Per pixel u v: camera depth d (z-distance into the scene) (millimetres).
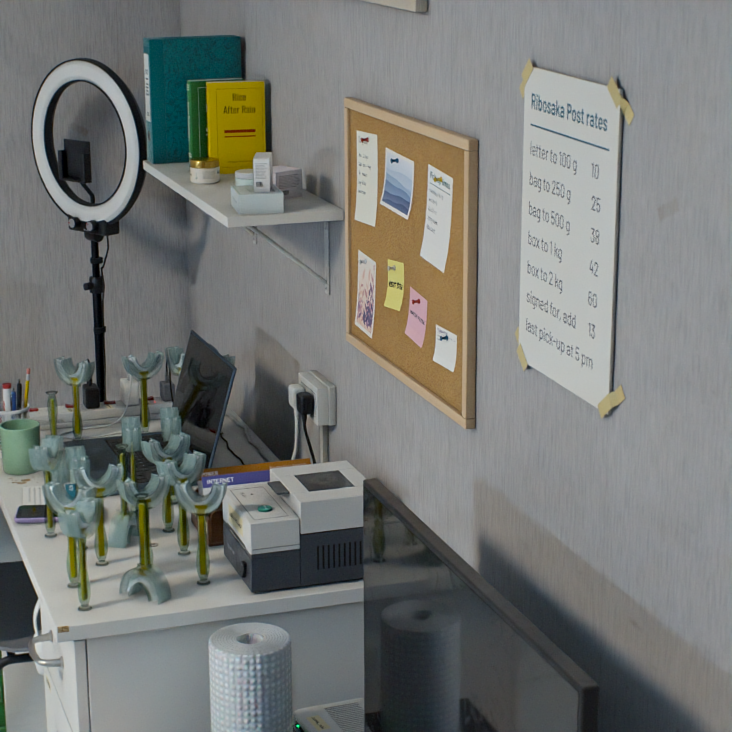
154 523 3149
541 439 2346
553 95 2201
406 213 2713
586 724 1864
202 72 3582
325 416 3220
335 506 2832
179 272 4293
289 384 3513
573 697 1874
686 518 1980
